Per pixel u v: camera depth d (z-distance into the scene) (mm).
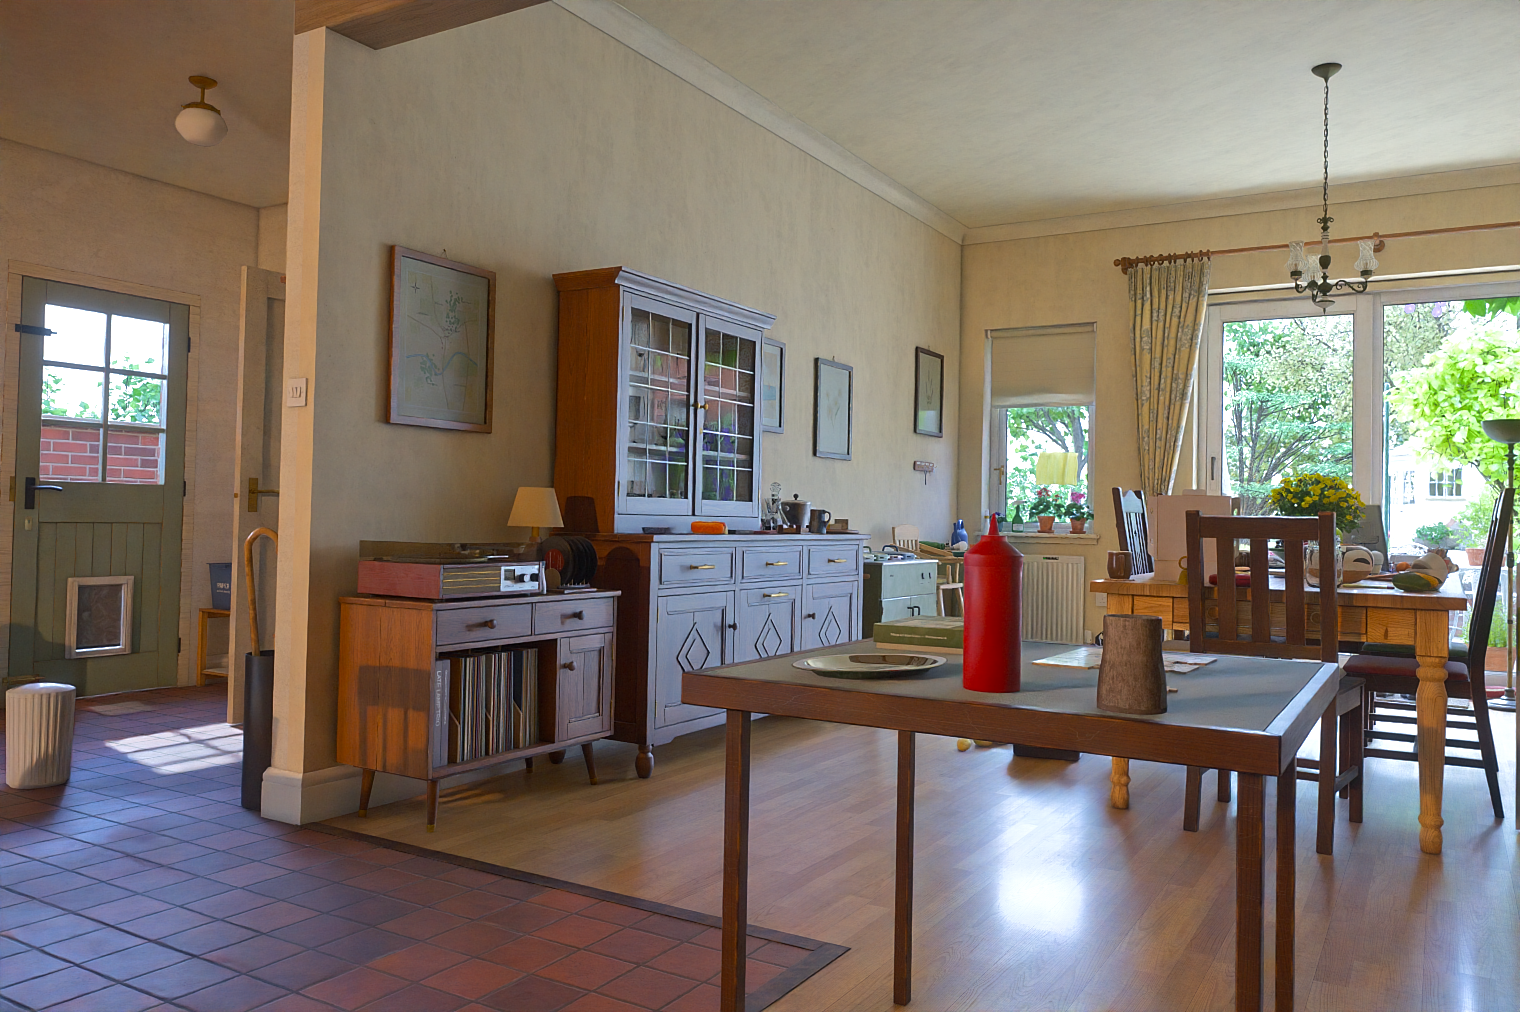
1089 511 7582
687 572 4306
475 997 2217
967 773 4289
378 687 3409
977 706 1417
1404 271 6631
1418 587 3494
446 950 2452
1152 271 7249
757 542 4742
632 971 2359
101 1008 2135
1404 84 5219
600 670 3973
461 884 2889
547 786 3948
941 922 2686
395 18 3401
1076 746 1353
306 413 3463
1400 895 2954
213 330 6113
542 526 3987
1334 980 2387
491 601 3492
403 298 3727
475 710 3507
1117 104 5539
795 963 2412
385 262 3676
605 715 3990
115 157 5468
